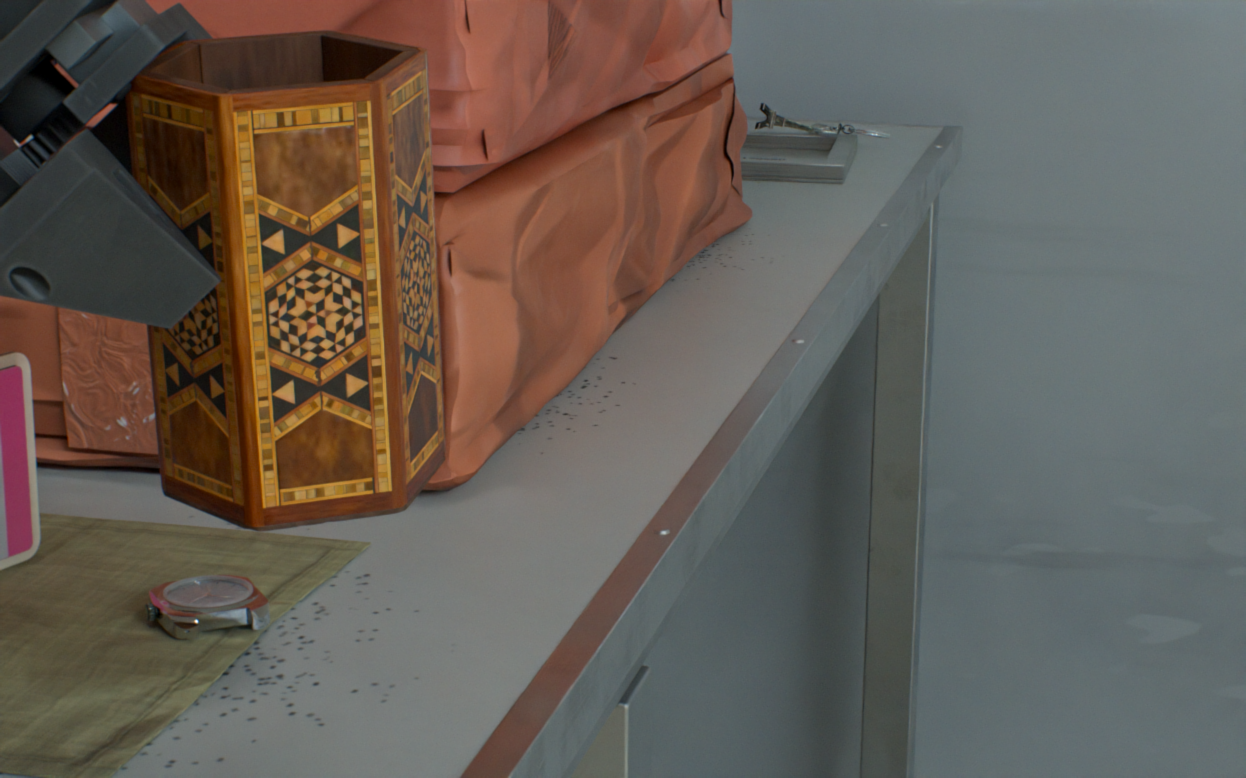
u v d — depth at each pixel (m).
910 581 1.866
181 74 0.571
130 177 0.537
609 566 0.845
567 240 1.039
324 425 0.561
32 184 0.506
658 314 1.216
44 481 0.933
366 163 0.543
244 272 0.543
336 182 0.543
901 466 1.843
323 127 0.538
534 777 0.697
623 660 0.802
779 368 1.111
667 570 0.862
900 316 1.813
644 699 0.905
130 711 0.710
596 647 0.767
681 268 1.287
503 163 0.954
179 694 0.723
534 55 0.922
